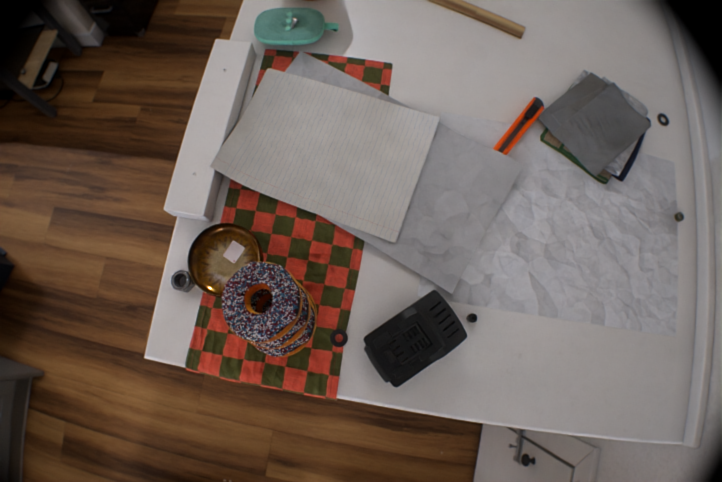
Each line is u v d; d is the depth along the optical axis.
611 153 0.514
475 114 0.563
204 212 0.512
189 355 0.507
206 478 1.337
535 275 0.522
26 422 1.370
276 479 1.335
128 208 1.507
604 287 0.518
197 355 0.508
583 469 0.714
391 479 1.331
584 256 0.526
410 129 0.556
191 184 0.517
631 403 0.492
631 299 0.515
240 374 0.504
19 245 1.491
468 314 0.504
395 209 0.535
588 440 0.744
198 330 0.516
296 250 0.532
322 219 0.538
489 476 1.174
